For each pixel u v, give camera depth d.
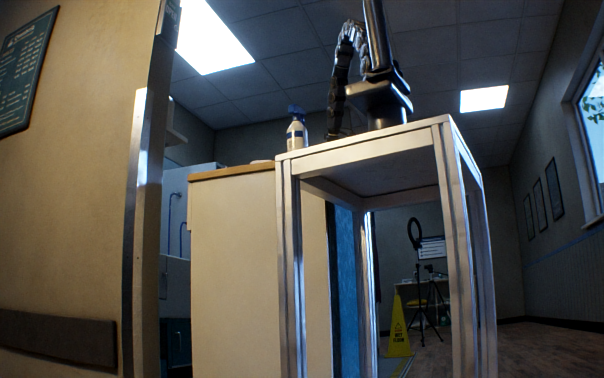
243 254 1.226
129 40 1.399
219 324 1.194
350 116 4.922
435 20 3.315
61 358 1.133
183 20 3.235
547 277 4.764
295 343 0.830
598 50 2.647
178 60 3.817
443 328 6.250
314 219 1.184
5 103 1.596
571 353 2.288
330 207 1.224
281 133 5.034
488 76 4.163
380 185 1.157
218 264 1.244
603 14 2.265
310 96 4.618
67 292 1.204
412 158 0.960
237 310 1.187
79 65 1.469
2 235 1.395
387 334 6.889
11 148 1.506
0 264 1.362
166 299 2.678
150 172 1.279
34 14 1.755
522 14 3.121
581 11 2.558
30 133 1.477
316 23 3.392
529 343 3.278
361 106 1.061
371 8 1.034
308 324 1.112
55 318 1.175
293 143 1.362
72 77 1.465
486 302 1.018
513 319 6.235
